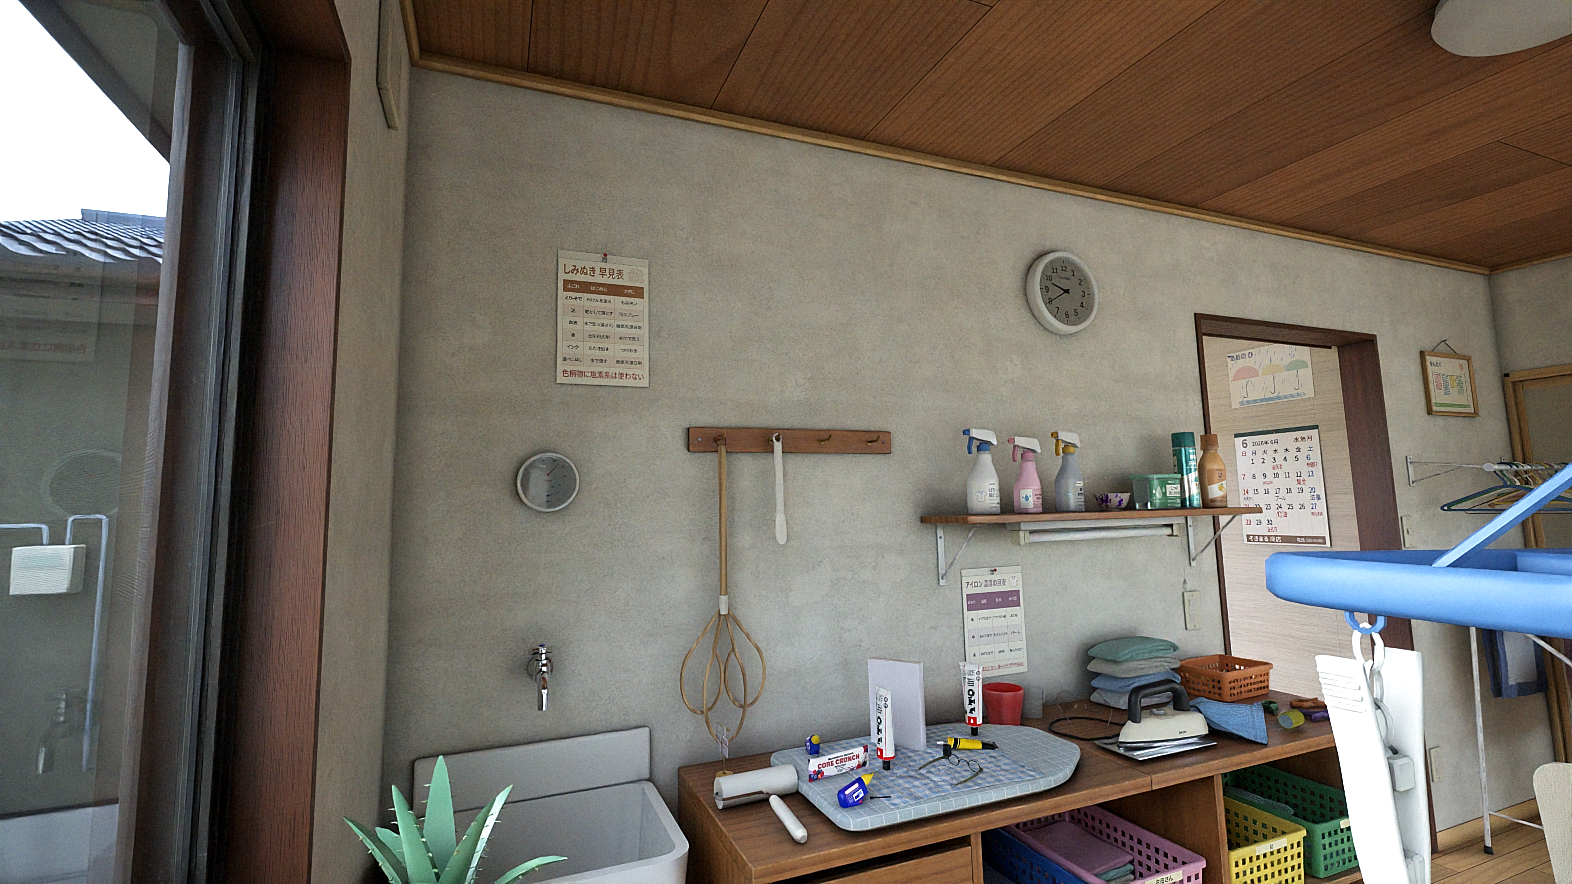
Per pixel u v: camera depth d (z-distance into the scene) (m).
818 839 1.236
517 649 1.504
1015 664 1.989
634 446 1.649
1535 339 3.096
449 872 0.570
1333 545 3.025
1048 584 2.071
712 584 1.684
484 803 1.428
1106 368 2.259
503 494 1.528
